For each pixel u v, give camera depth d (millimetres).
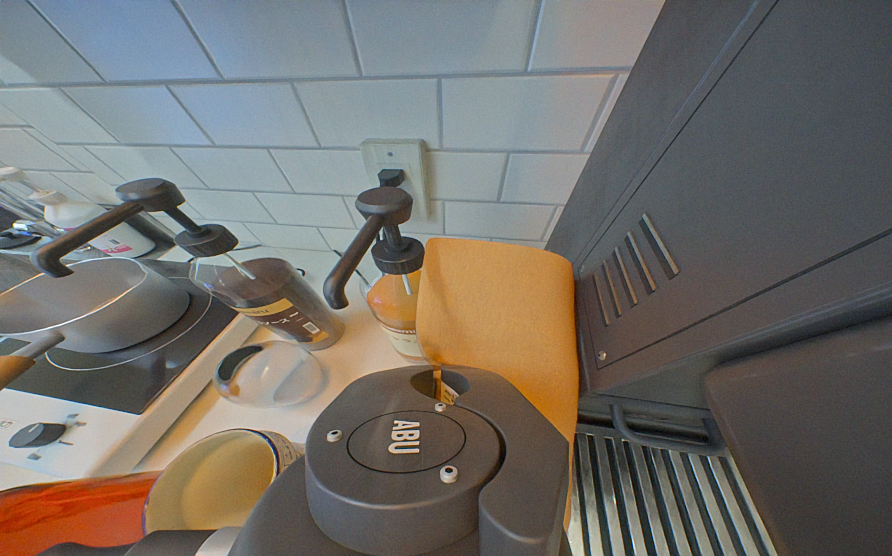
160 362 300
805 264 64
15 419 264
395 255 169
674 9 142
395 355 350
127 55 263
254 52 244
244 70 258
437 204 369
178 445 284
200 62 258
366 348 359
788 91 75
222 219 479
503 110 253
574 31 199
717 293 86
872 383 50
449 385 127
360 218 419
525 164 297
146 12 230
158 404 273
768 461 64
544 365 161
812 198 65
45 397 279
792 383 62
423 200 340
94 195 476
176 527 163
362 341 368
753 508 187
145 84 285
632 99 173
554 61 216
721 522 182
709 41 111
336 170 345
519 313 165
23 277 634
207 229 195
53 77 295
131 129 339
